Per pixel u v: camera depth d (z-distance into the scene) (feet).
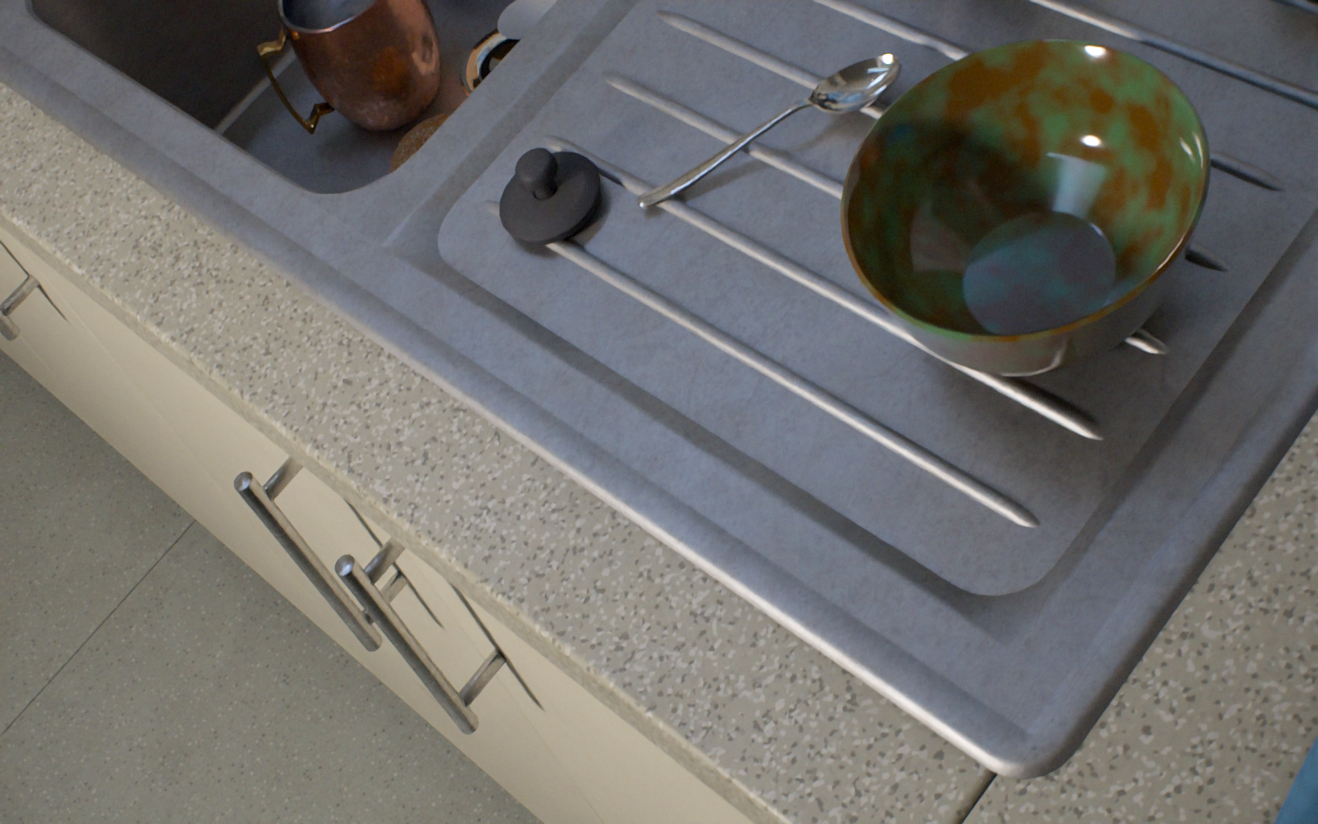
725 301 2.702
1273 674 2.114
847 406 2.518
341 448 2.767
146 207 3.226
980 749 2.166
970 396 2.473
